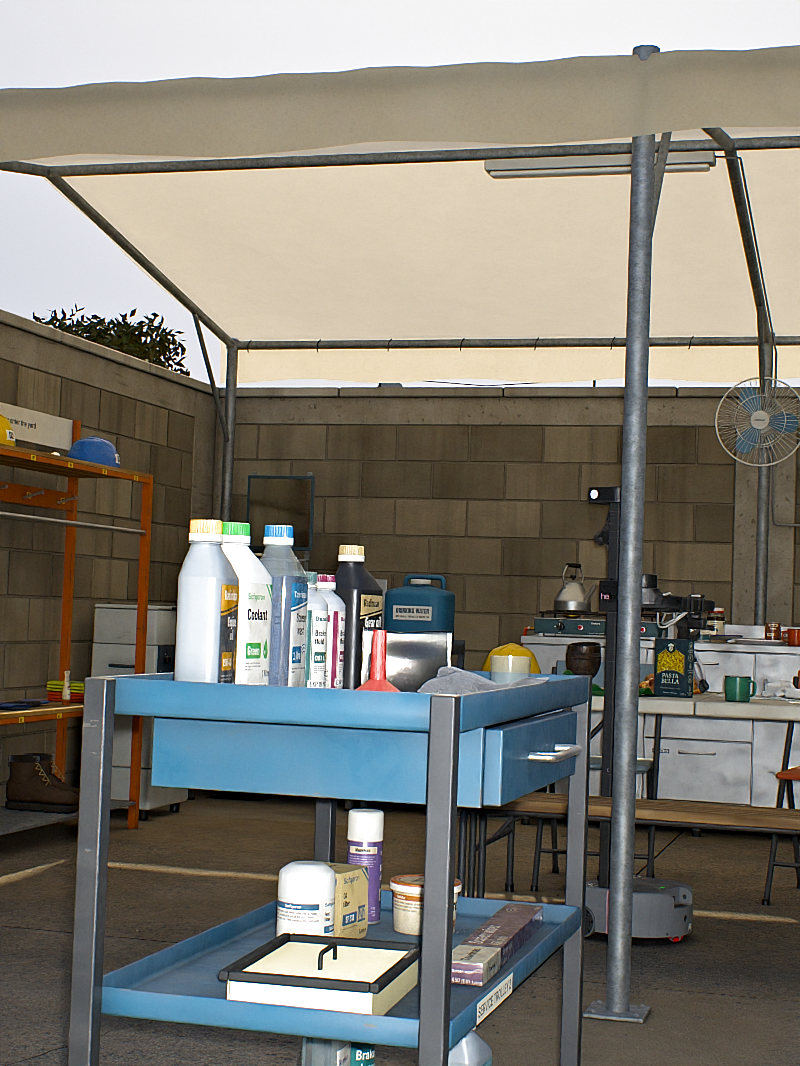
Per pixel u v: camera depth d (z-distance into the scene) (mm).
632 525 4389
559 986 4659
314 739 2184
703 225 7447
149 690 2079
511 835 6251
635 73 4436
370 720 2001
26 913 5454
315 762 2182
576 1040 2771
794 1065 3911
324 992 2067
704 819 4936
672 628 8649
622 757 4362
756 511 8763
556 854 6686
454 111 4561
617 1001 4332
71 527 7737
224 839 7349
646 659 8132
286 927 2446
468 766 2127
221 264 8385
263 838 7425
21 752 7544
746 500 8779
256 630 2277
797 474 8719
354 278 8274
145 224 7984
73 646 8001
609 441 8992
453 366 9192
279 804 8731
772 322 8517
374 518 9322
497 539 9129
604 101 4450
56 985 4451
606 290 8214
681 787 8034
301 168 7190
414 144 6180
